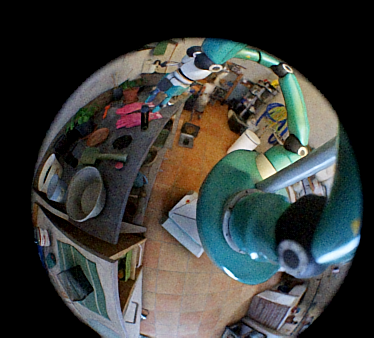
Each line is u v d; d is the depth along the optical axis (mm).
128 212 693
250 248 134
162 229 1050
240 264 215
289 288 1199
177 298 862
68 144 151
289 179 187
